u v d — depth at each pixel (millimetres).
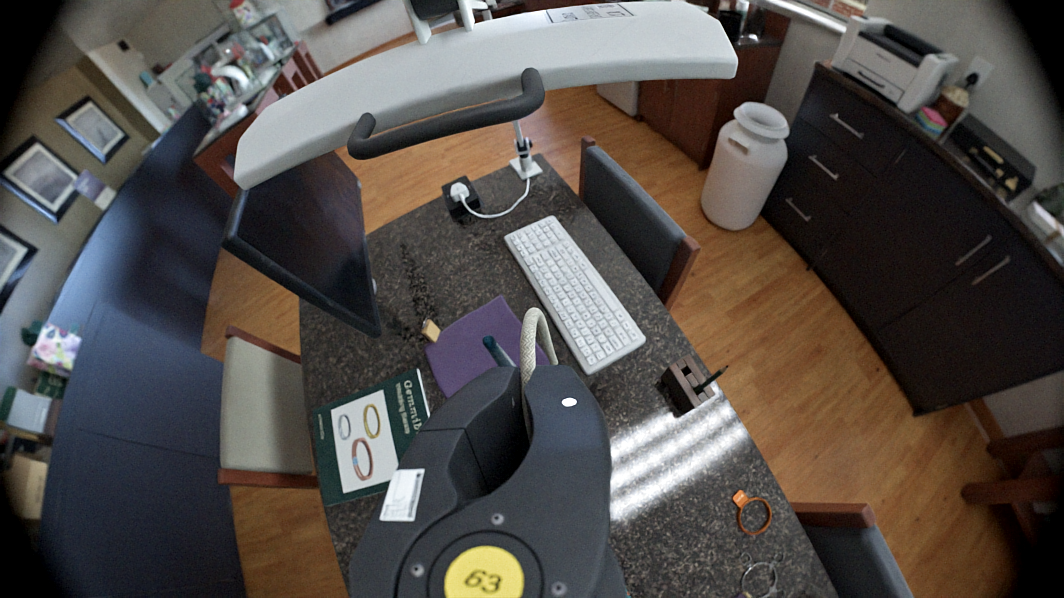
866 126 757
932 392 804
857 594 290
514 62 137
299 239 384
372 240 821
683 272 609
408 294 713
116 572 469
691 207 1650
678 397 502
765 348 1234
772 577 348
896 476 833
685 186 1729
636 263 749
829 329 1205
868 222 923
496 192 824
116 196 1248
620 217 729
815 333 1212
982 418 754
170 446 977
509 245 706
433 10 137
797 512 437
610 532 439
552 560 61
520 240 710
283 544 1094
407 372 609
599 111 2209
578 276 642
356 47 4099
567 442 93
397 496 79
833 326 1206
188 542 822
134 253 1353
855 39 635
